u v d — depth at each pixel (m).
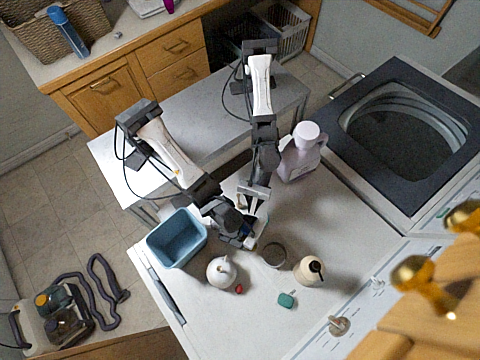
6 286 1.650
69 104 1.393
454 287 0.183
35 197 2.004
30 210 1.958
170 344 1.123
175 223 0.840
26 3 1.340
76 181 2.050
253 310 0.783
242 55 0.750
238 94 1.140
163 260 0.771
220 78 1.187
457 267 0.204
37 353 1.340
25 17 1.370
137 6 1.449
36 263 1.785
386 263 0.794
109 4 1.516
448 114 1.083
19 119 1.902
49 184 2.048
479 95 1.573
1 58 1.599
